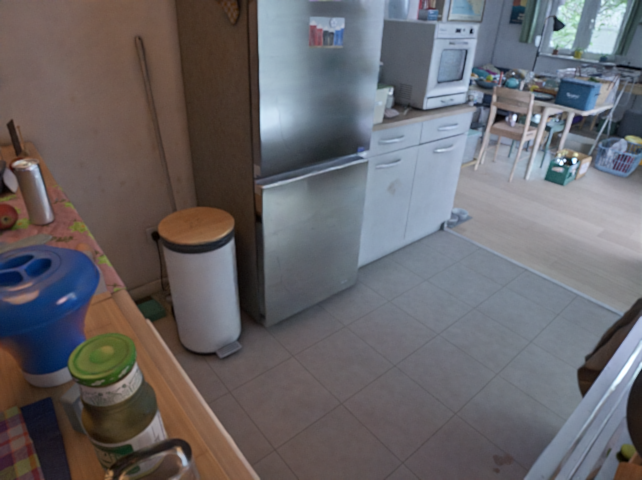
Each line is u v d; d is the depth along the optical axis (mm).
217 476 443
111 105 1716
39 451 450
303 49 1442
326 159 1740
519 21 6655
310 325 2067
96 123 1707
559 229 3089
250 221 1740
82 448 461
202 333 1790
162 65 1783
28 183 942
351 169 1868
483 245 2824
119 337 400
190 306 1716
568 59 6279
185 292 1682
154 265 2174
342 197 1908
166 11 1699
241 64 1435
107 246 1962
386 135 2107
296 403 1661
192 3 1575
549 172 3925
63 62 1537
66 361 527
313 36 1445
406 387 1753
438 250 2747
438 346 1973
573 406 1685
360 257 2408
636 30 5485
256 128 1485
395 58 2341
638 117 5342
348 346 1952
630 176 4230
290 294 1954
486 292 2363
